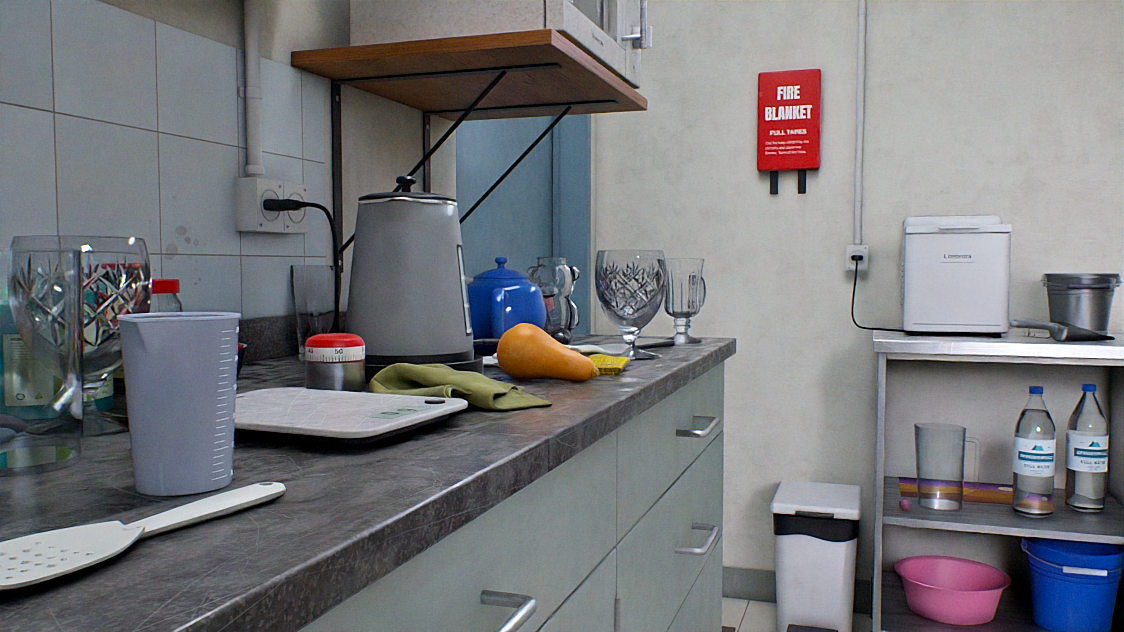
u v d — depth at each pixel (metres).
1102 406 2.478
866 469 2.687
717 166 2.779
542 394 0.954
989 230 2.200
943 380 2.605
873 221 2.642
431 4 1.369
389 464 0.617
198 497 0.528
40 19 0.956
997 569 2.393
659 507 1.198
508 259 2.510
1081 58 2.448
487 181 2.364
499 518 0.678
